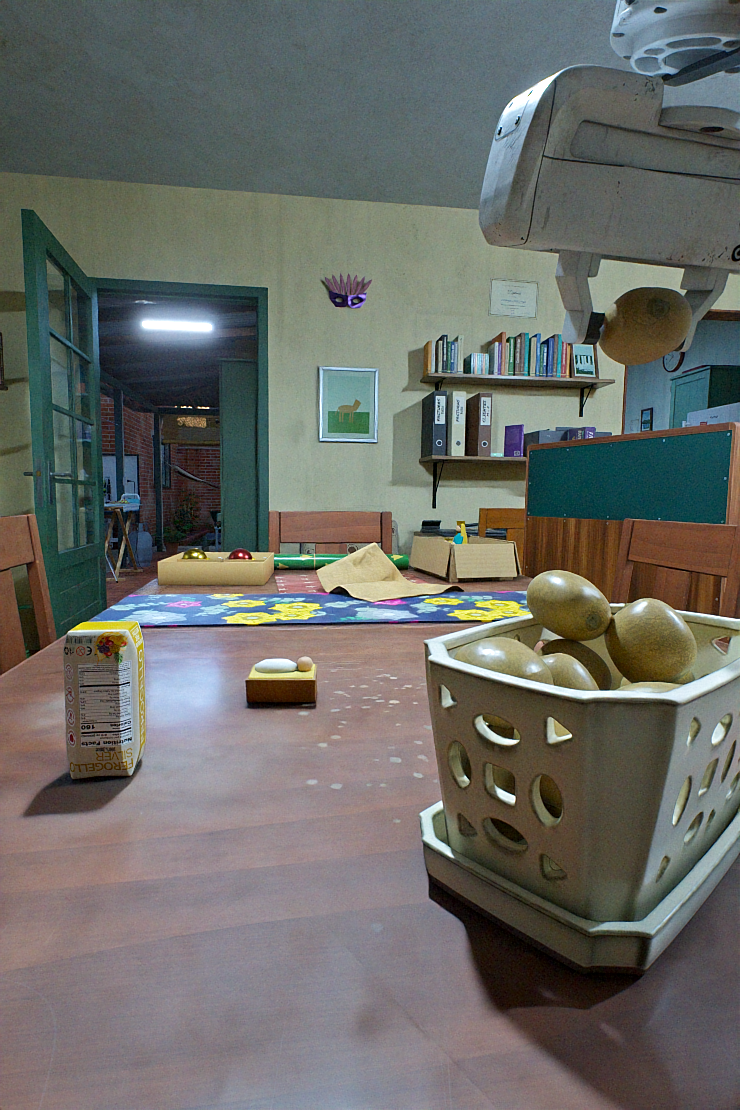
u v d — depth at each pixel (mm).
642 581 1782
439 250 3445
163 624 874
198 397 9580
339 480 3498
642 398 6283
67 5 2058
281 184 3199
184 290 3281
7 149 2917
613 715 231
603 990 237
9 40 2221
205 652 734
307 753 449
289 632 847
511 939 263
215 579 1282
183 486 15055
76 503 2887
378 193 3280
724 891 297
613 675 421
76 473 2876
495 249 3486
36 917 274
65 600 2727
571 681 317
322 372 3400
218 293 3305
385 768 426
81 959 249
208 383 8414
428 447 3347
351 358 3440
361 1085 198
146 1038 214
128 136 2794
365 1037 215
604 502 1905
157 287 3262
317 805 374
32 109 2612
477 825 280
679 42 298
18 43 2234
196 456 15026
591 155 300
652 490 1741
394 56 2268
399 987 237
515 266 3510
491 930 268
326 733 488
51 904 282
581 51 2236
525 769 251
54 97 2531
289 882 300
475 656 302
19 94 2516
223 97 2512
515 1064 206
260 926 269
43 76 2406
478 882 273
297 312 3377
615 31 307
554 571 373
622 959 240
